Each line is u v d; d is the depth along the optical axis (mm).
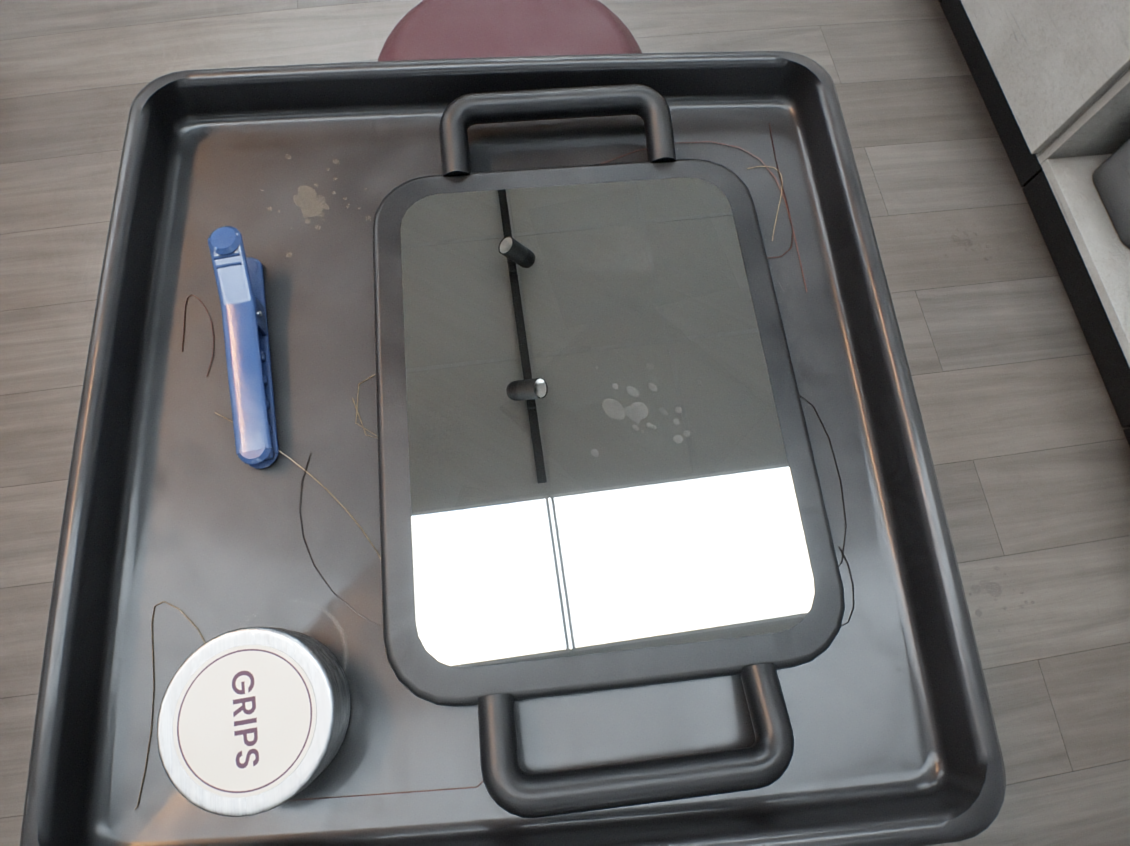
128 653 268
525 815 232
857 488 298
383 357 296
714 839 232
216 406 301
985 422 1186
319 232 331
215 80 329
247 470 293
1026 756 1015
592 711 267
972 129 1392
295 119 351
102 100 1350
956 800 243
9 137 1316
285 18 1431
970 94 1423
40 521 1082
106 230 1255
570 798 232
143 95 323
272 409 298
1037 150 1233
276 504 288
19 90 1354
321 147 347
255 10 1436
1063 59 1142
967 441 1173
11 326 1188
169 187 335
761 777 236
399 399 290
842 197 320
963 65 1448
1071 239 1246
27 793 229
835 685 272
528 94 327
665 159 331
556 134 354
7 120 1329
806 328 322
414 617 262
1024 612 1083
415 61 334
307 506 289
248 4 1441
